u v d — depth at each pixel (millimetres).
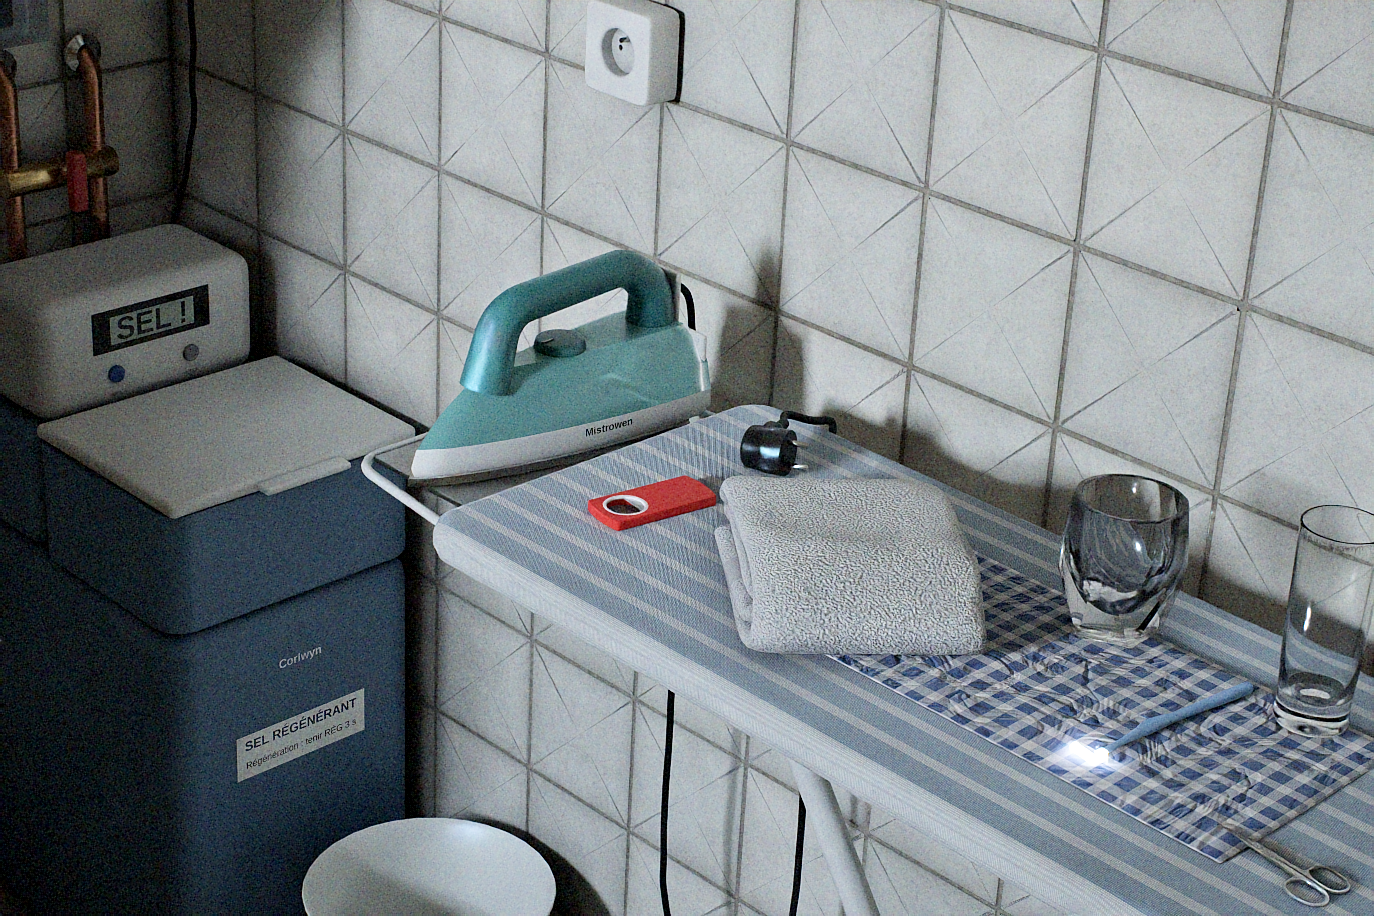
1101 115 1894
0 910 2890
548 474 2013
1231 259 1844
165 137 2806
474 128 2431
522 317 1981
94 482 2496
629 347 2059
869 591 1725
